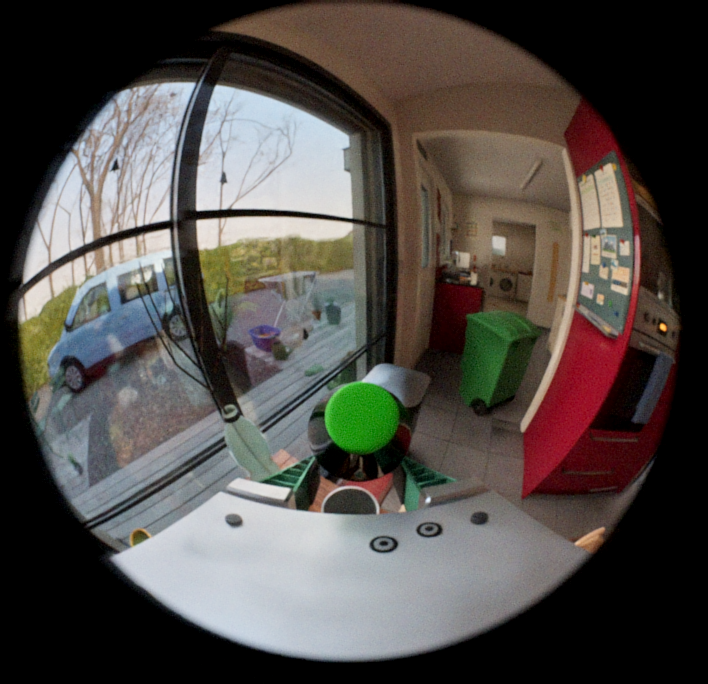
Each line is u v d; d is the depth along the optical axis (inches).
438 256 93.17
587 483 12.67
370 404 3.03
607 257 13.07
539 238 97.15
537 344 96.62
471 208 121.30
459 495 2.21
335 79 15.93
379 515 1.98
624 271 8.59
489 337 51.39
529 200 87.64
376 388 3.20
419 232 48.38
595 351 18.26
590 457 13.68
